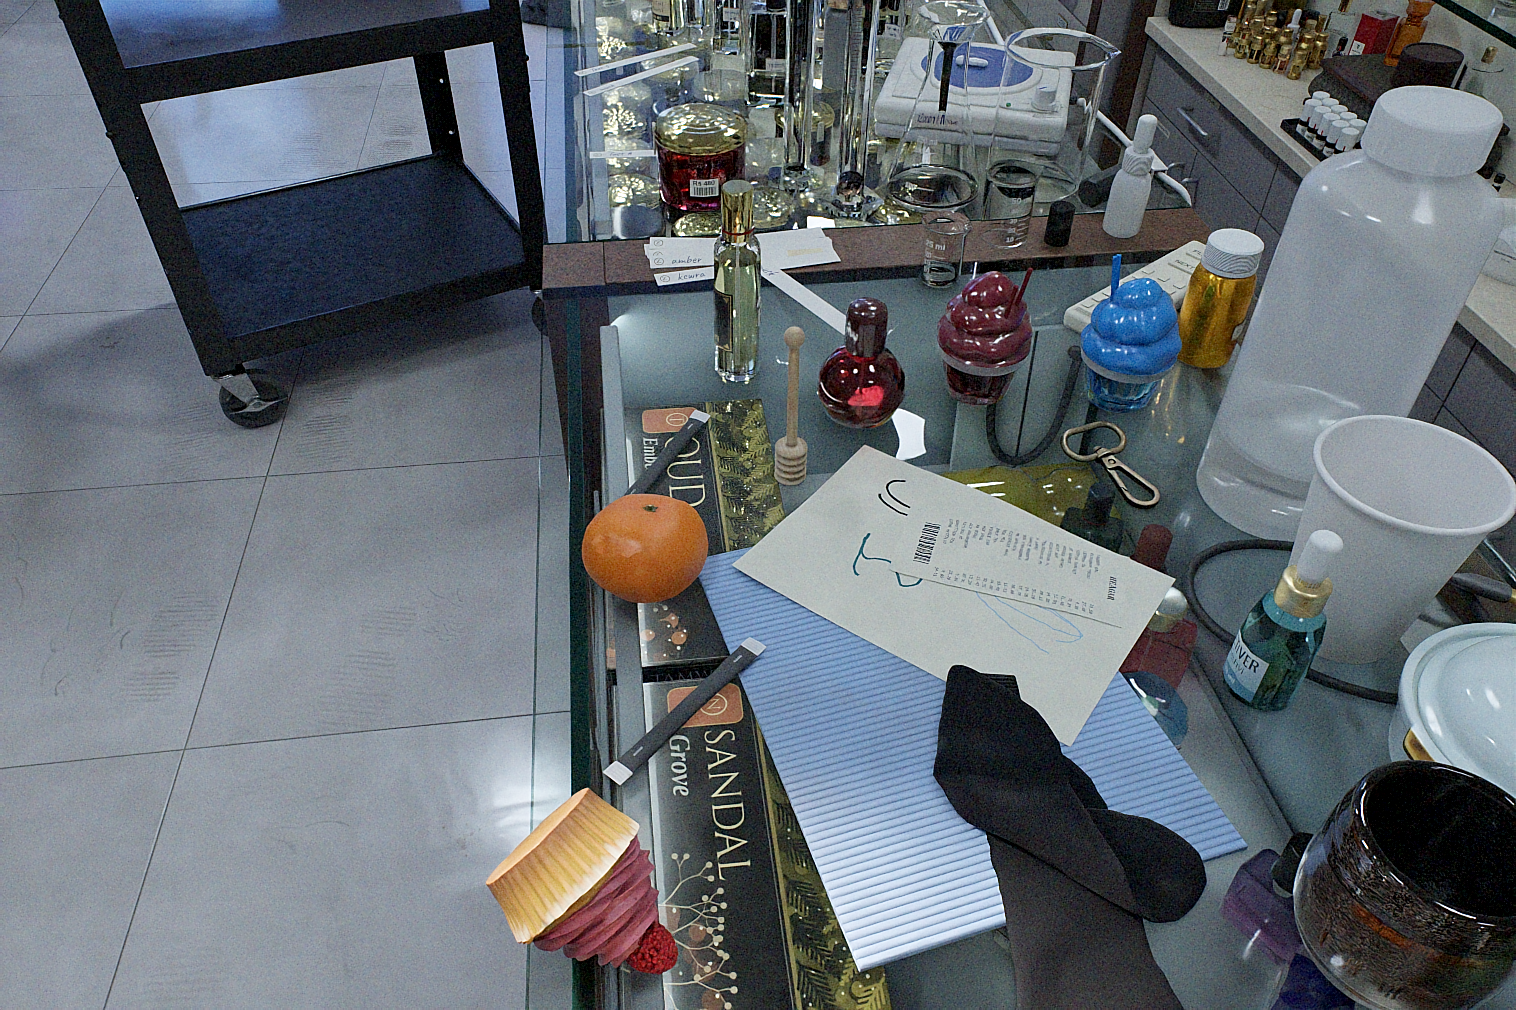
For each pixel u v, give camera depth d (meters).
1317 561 0.529
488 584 1.857
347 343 2.376
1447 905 0.413
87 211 2.786
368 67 3.489
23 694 1.685
